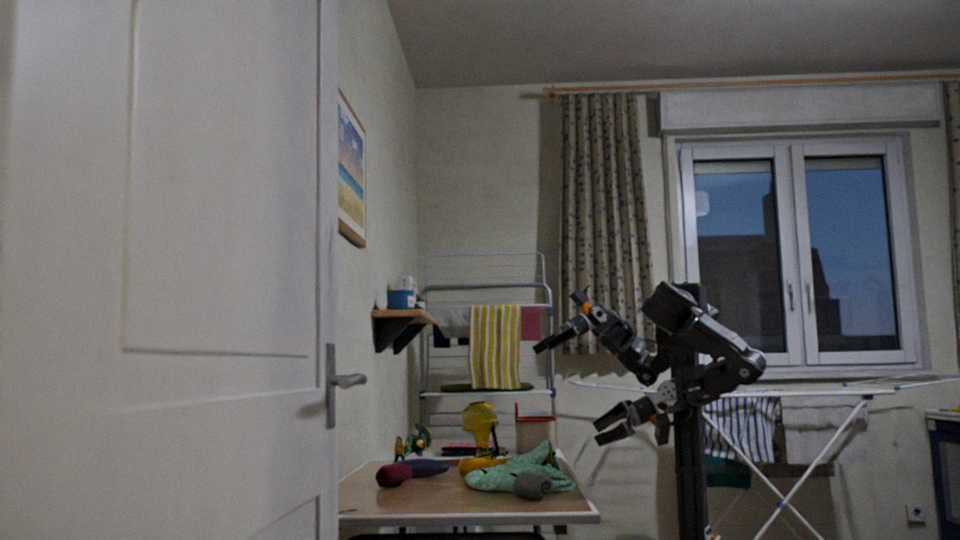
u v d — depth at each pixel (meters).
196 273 0.777
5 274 0.492
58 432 0.542
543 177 4.104
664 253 4.030
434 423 3.973
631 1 3.238
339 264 2.150
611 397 3.953
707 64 3.944
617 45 3.683
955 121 3.895
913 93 3.944
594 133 3.960
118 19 0.652
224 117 0.861
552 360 3.622
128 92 0.665
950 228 3.987
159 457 0.685
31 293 0.517
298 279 1.114
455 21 3.389
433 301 3.712
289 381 1.075
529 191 4.098
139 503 0.649
